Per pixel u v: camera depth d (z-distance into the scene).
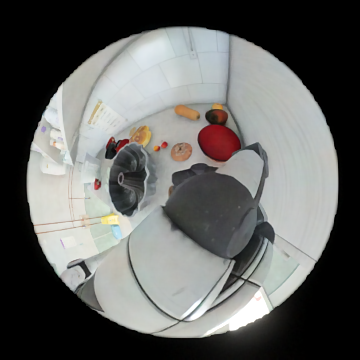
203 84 0.142
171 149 0.279
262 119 0.071
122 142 0.309
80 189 0.715
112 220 1.427
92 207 1.030
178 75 0.101
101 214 1.293
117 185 0.285
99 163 0.507
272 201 0.084
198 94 0.210
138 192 0.287
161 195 0.273
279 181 0.067
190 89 0.182
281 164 0.058
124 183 0.217
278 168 0.068
